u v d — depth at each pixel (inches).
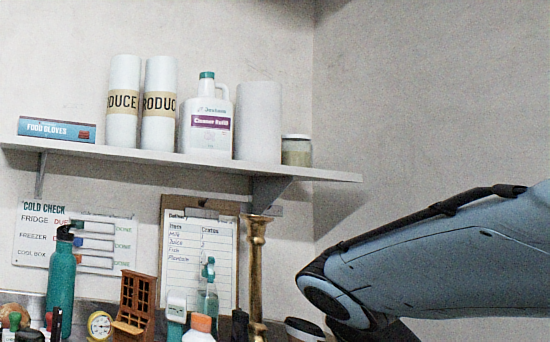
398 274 19.54
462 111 34.73
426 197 35.69
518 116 32.95
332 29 45.34
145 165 45.20
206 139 40.03
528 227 16.06
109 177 44.92
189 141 40.42
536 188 15.84
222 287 41.90
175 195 43.31
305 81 47.02
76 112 45.92
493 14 34.99
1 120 45.60
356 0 43.38
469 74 34.90
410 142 36.80
